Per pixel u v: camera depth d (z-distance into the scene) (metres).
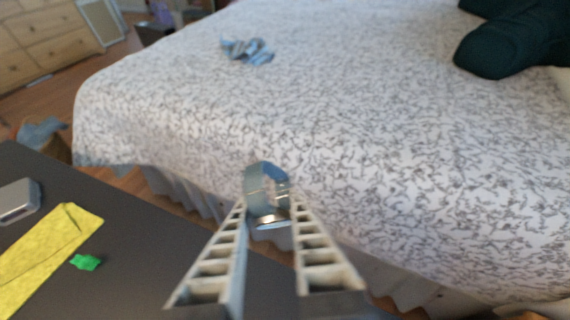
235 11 1.398
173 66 0.909
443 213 0.474
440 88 0.685
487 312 0.753
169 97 0.744
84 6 3.025
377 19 1.129
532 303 0.507
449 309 0.812
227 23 1.256
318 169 0.561
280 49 0.966
